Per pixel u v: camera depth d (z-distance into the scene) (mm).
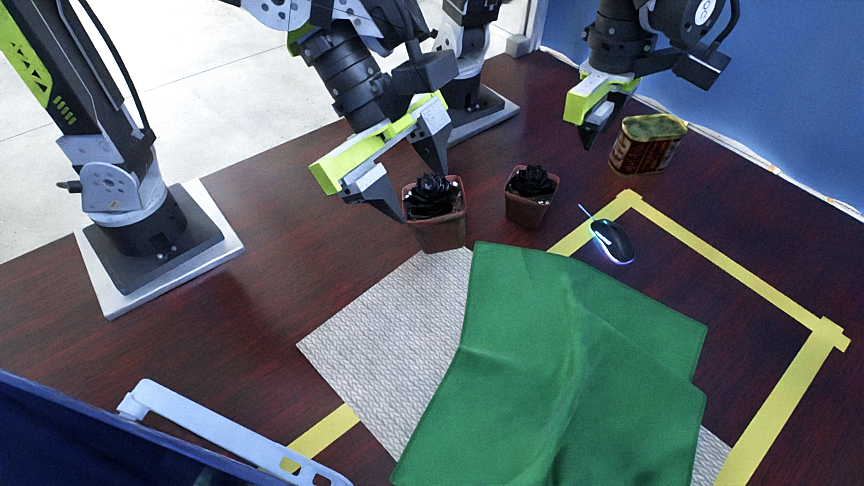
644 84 878
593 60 485
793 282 598
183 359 508
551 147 778
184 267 576
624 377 500
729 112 784
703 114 816
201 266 578
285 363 508
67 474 338
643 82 876
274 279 584
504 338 530
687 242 641
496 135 797
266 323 541
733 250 633
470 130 782
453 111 793
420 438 454
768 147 758
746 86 741
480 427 462
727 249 634
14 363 498
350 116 429
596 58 480
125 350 513
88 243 599
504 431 460
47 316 539
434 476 431
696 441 456
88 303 553
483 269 596
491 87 902
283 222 650
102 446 300
